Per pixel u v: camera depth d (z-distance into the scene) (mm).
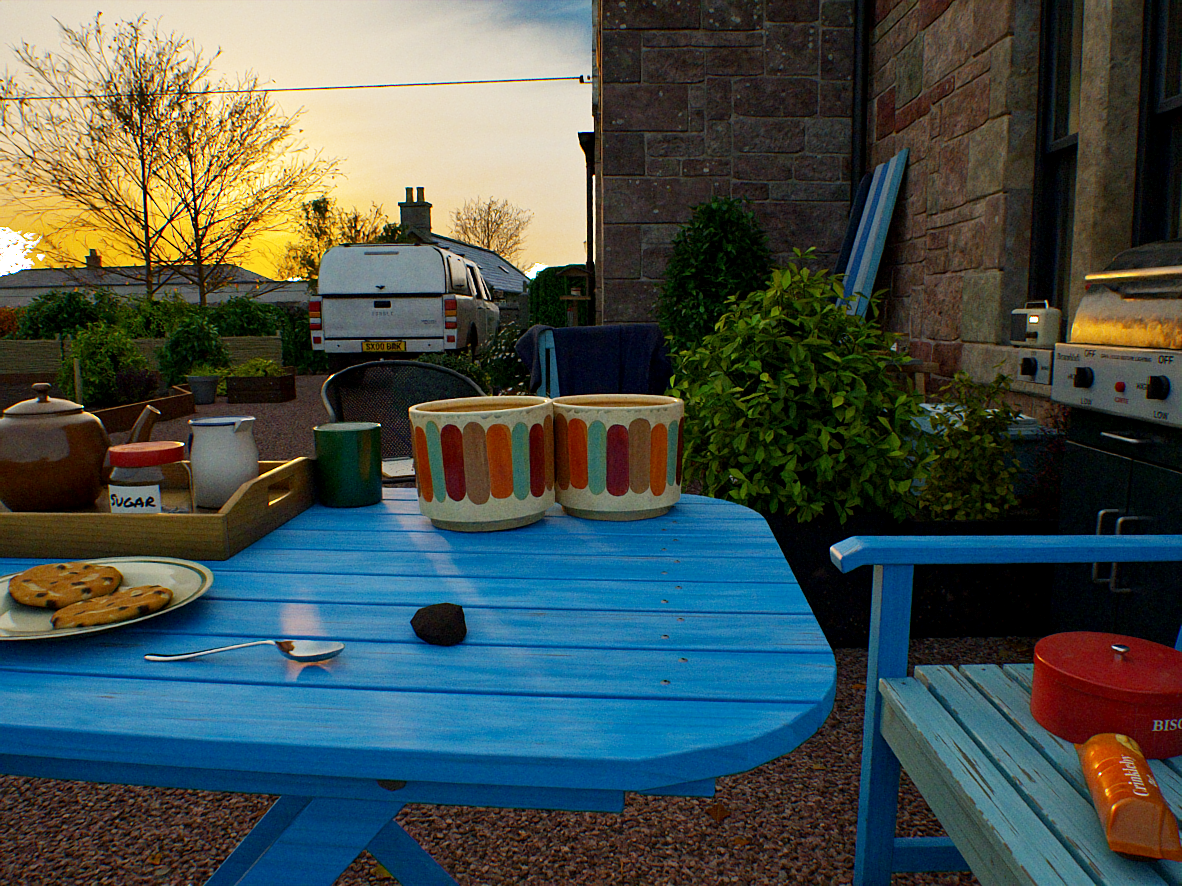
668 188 5404
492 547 854
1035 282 3499
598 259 10957
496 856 1498
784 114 5327
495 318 14058
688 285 4853
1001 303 3561
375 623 642
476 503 891
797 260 5469
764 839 1537
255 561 806
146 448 862
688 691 523
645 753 448
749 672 550
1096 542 1197
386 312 10300
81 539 807
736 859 1483
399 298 10276
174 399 8269
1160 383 1618
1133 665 1027
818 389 2416
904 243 4697
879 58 5036
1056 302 3469
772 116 5333
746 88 5306
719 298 4838
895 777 1248
